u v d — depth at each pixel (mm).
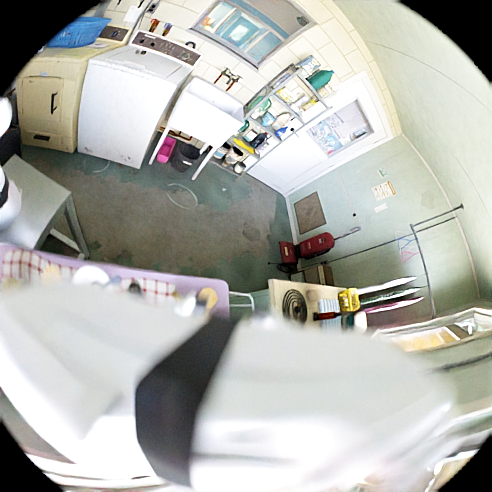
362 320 1099
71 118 544
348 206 2090
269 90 1092
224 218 1888
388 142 1615
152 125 918
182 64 790
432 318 941
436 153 864
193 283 522
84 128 699
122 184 1182
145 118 845
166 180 1504
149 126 919
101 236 996
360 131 2250
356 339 77
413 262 1371
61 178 774
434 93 357
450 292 981
